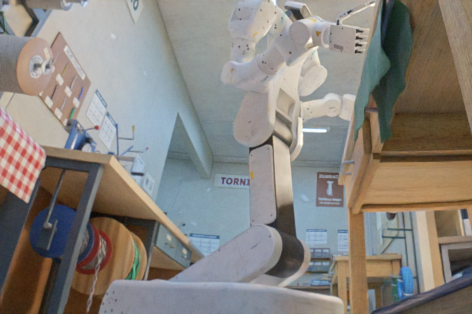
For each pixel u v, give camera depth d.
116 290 0.887
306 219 5.203
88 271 1.437
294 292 0.867
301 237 5.011
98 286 1.454
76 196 1.759
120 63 2.724
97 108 2.369
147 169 3.199
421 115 1.119
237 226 5.006
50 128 1.848
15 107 1.571
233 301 0.767
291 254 1.026
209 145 5.417
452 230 2.579
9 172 1.051
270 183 1.169
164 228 2.054
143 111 3.151
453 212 2.603
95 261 1.433
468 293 0.374
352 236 1.294
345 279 2.544
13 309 1.322
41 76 1.410
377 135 0.959
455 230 2.525
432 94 1.057
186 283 0.837
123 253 1.586
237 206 5.211
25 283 1.445
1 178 1.009
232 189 5.381
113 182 1.571
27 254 1.501
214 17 3.572
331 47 1.143
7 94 1.518
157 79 3.478
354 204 1.308
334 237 5.060
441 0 0.499
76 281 1.446
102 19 2.441
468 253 2.695
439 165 1.078
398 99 0.833
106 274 1.500
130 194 1.677
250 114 1.329
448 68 0.976
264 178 1.191
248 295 0.782
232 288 0.789
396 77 0.720
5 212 1.099
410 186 1.243
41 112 1.775
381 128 0.848
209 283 0.816
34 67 1.373
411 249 2.472
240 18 1.499
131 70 2.917
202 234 4.852
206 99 4.545
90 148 1.666
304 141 5.341
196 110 4.723
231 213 5.126
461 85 0.413
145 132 3.185
